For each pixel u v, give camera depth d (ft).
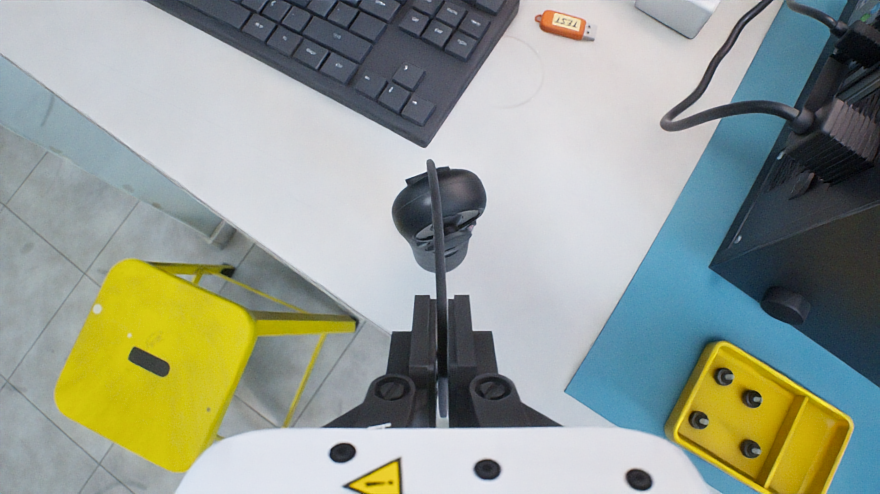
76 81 1.218
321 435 0.319
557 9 1.255
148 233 4.004
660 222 1.138
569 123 1.188
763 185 1.089
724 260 1.038
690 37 1.219
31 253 3.968
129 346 2.333
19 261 3.953
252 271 3.939
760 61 1.221
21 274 3.930
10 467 3.606
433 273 1.114
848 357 1.028
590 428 0.325
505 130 1.183
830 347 1.044
